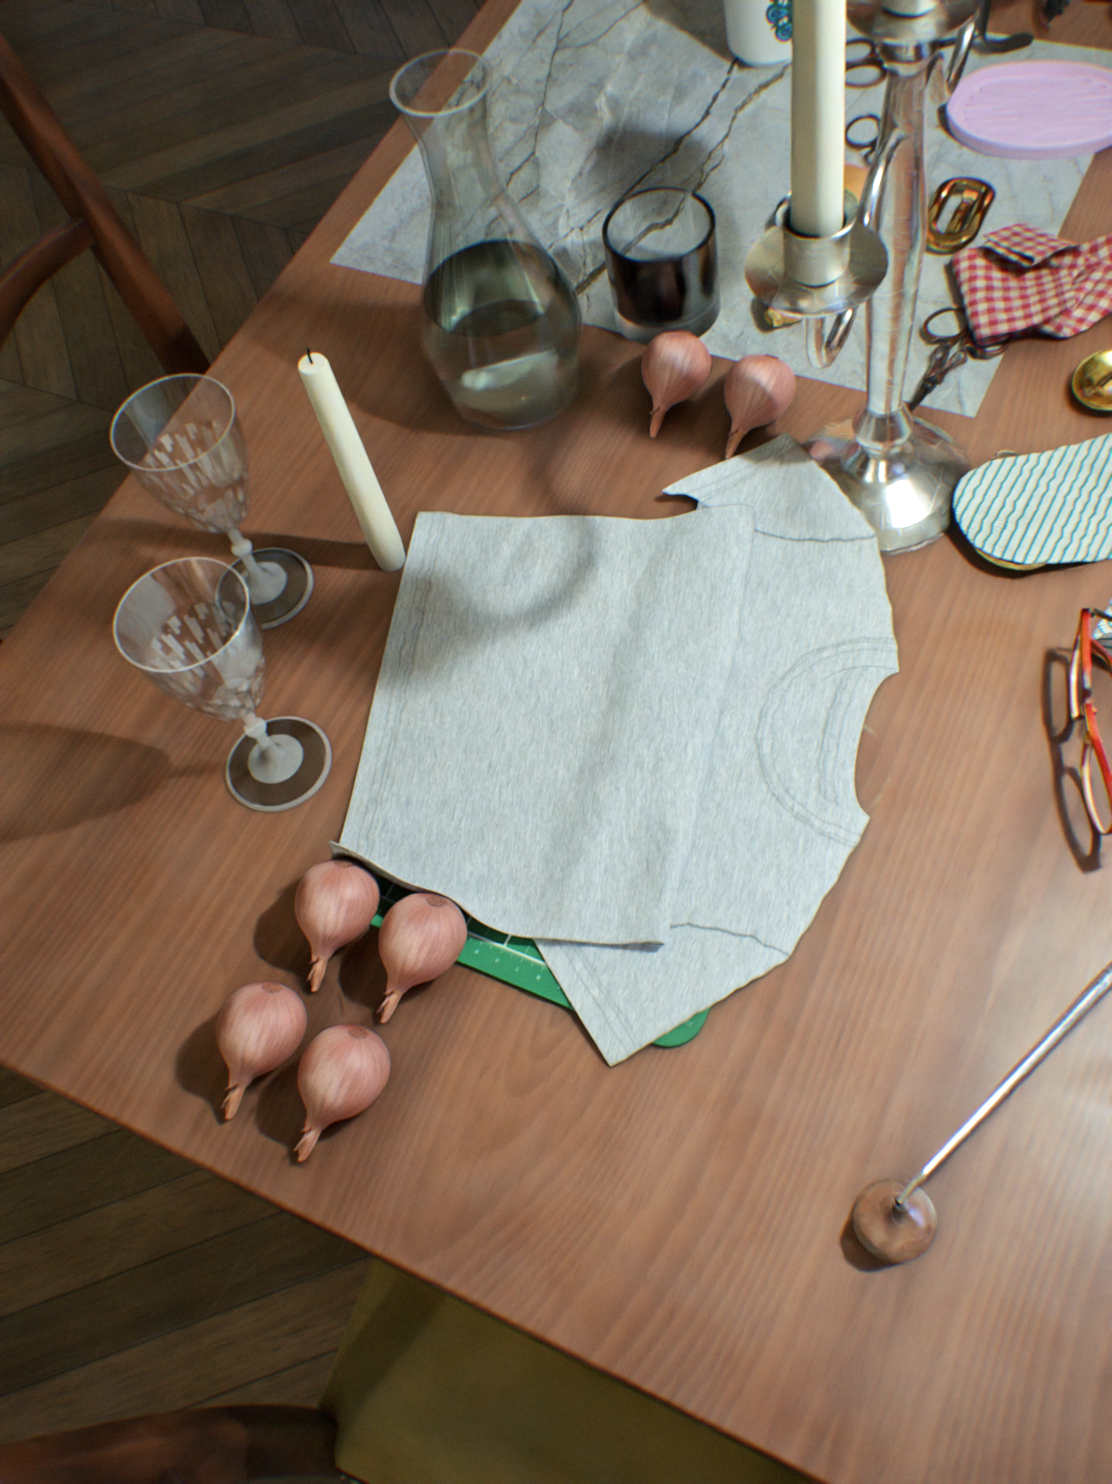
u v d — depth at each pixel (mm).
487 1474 930
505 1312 695
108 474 2061
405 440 988
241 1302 1456
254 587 943
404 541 944
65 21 2654
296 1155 749
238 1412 849
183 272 2255
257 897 829
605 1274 697
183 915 830
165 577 959
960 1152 700
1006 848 775
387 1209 728
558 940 781
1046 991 733
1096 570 853
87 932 834
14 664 941
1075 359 935
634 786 809
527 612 893
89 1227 1518
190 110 2461
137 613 947
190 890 838
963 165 1039
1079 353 937
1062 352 939
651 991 759
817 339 636
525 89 1157
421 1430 946
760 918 771
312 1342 1426
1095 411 912
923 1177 654
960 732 813
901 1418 647
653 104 1124
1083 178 1015
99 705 914
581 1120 736
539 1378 945
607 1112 736
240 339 1063
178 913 831
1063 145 1014
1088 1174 687
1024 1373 649
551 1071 751
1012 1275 670
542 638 882
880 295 757
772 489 913
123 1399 1426
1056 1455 631
